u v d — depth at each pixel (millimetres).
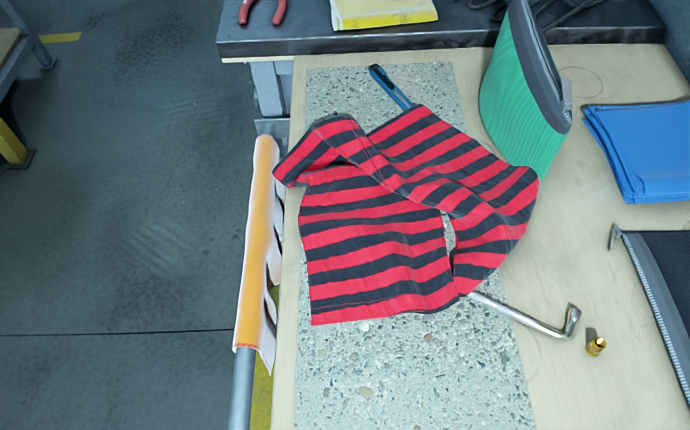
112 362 1374
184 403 1303
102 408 1300
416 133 627
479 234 522
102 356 1384
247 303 604
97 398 1316
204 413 1287
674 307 468
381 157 558
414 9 745
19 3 2497
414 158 605
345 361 463
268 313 675
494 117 604
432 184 539
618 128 591
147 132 1900
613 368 451
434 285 495
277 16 743
